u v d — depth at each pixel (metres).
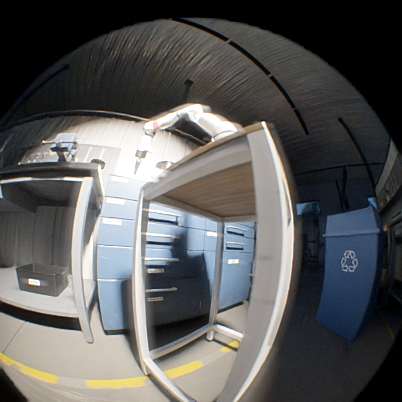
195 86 1.609
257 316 0.110
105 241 0.516
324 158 2.644
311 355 0.304
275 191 0.106
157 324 0.647
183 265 0.738
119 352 0.431
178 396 0.185
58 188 0.503
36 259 0.620
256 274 0.118
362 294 0.240
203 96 1.941
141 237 0.345
